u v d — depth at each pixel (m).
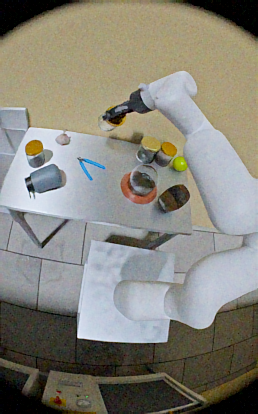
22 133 0.756
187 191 0.697
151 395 0.604
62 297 1.221
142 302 0.355
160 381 0.781
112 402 0.525
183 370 1.150
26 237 1.320
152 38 0.400
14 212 0.694
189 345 1.268
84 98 0.634
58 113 0.696
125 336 0.669
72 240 1.414
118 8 0.300
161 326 0.720
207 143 0.256
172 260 0.862
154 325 0.716
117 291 0.465
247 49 0.352
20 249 1.270
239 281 0.223
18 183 0.636
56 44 0.406
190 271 0.252
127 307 0.368
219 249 1.722
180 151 0.887
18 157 0.677
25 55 0.420
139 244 1.541
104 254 0.795
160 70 0.513
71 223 1.464
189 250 1.634
